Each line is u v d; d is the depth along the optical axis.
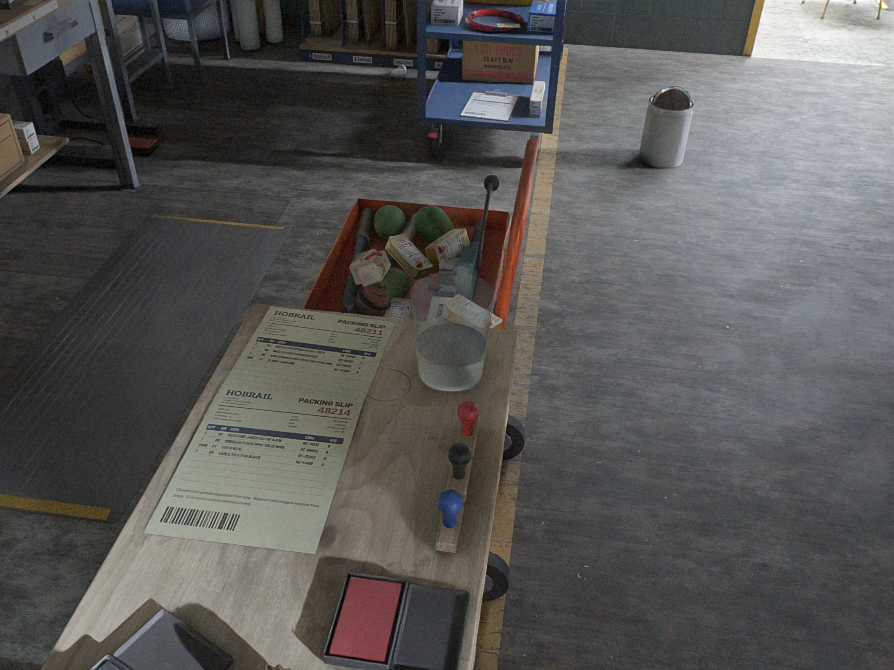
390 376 1.260
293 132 3.985
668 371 2.628
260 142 3.890
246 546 1.005
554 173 3.699
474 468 1.114
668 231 3.317
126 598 0.945
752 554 2.071
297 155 3.790
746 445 2.374
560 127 4.094
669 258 3.158
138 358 2.605
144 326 2.735
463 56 4.038
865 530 2.139
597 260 3.136
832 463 2.325
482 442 1.153
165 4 4.190
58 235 3.199
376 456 1.128
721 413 2.478
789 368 2.652
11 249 3.114
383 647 0.887
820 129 4.139
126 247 3.120
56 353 2.616
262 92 4.371
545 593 1.969
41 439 2.318
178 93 4.337
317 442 1.143
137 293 2.881
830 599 1.972
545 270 3.074
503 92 3.962
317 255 3.124
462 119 3.727
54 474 2.215
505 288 1.467
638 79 4.630
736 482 2.261
